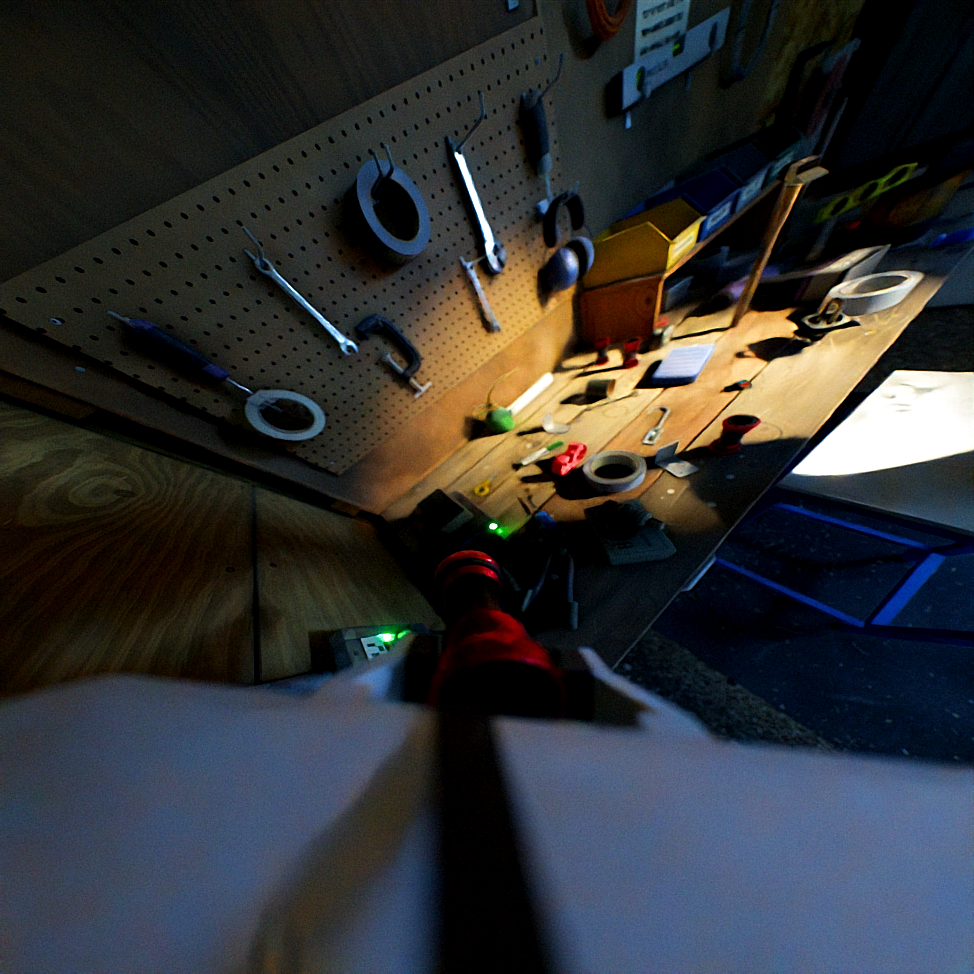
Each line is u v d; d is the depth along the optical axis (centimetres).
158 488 33.6
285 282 36.5
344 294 42.4
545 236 54.3
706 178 61.7
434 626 44.4
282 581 31.7
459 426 76.4
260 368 41.1
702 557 36.4
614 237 60.6
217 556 29.0
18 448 26.1
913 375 45.6
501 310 61.6
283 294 38.2
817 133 123.8
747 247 86.8
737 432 39.3
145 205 29.2
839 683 70.6
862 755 62.7
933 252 53.6
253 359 40.0
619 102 51.5
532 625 39.9
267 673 20.8
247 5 26.7
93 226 28.0
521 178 48.8
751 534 100.1
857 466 40.6
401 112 35.5
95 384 33.7
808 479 42.2
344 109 33.7
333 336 43.0
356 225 37.8
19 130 23.6
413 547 61.6
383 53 33.2
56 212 26.5
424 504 52.7
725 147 72.4
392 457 67.9
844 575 83.0
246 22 27.1
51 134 24.5
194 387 37.8
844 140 132.6
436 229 45.1
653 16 49.1
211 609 22.8
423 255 46.1
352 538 58.8
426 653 8.1
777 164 65.3
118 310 30.6
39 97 23.4
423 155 39.1
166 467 39.2
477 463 72.4
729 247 83.2
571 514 49.5
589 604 38.5
